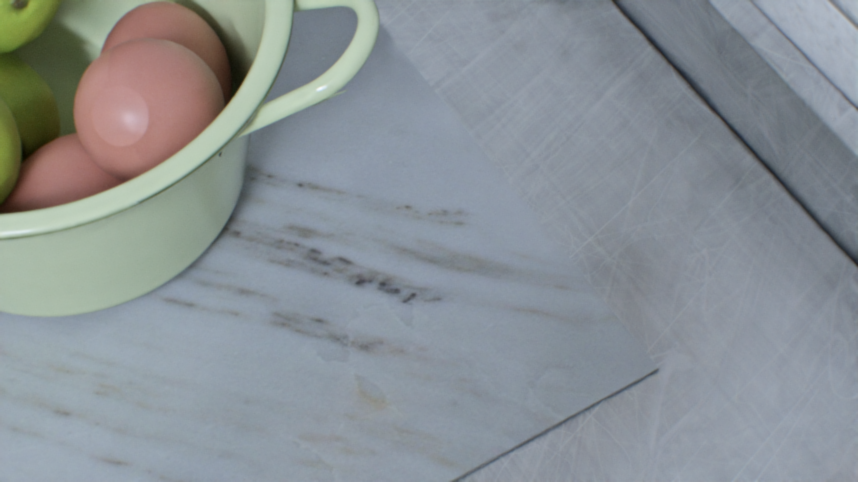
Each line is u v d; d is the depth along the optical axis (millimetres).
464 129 915
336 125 922
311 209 892
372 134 917
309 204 894
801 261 860
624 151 903
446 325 849
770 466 800
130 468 816
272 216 891
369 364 840
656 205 884
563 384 828
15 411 837
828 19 823
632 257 867
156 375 843
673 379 828
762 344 835
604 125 914
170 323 859
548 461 808
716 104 913
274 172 907
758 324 842
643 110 917
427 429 819
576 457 808
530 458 809
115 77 792
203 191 821
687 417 816
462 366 836
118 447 823
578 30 950
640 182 892
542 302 854
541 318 849
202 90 804
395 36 956
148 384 841
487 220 882
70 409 836
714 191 886
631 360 833
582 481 801
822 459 800
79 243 794
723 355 833
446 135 914
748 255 864
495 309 853
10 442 828
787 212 877
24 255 795
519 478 804
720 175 892
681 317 846
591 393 824
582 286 857
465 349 841
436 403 826
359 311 857
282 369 841
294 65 946
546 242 873
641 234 874
